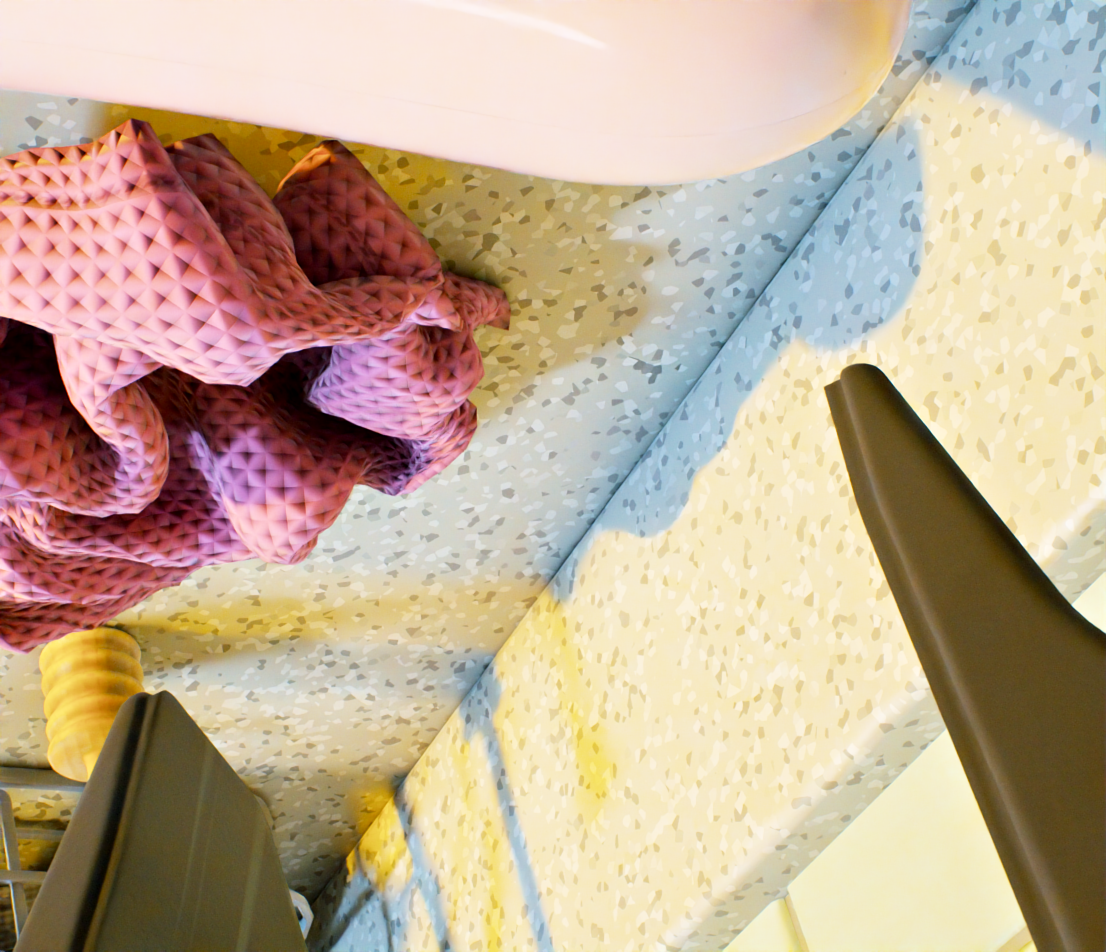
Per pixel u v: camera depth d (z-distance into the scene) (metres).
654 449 0.405
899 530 0.097
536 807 0.427
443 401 0.344
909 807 0.346
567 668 0.424
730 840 0.366
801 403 0.365
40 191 0.288
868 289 0.352
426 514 0.410
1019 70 0.325
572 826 0.414
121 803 0.114
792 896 0.370
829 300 0.361
